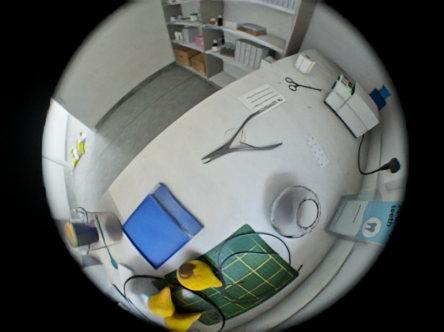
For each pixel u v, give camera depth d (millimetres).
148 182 265
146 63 1351
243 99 338
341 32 291
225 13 725
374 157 246
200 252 219
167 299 134
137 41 949
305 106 342
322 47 500
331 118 334
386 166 144
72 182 1040
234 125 312
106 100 1234
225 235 233
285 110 332
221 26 727
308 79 396
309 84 384
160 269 197
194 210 249
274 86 364
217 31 926
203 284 144
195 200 256
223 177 272
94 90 953
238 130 295
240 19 719
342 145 302
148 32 945
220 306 161
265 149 281
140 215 231
